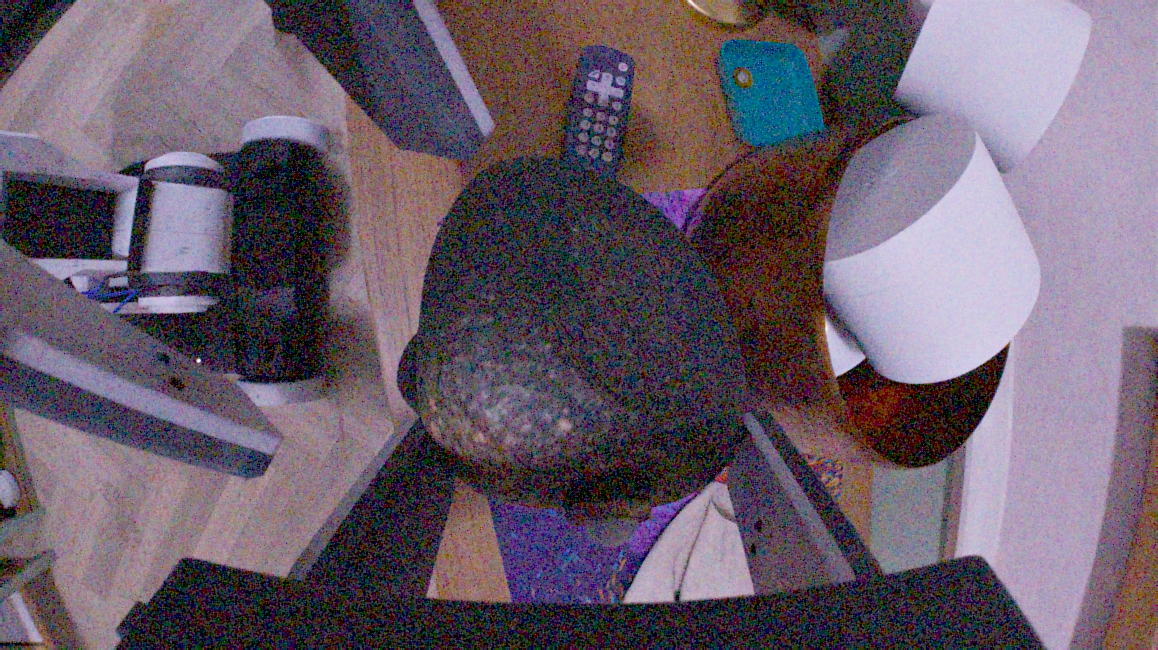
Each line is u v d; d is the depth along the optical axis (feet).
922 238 0.643
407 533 0.266
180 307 1.642
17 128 2.565
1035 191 0.958
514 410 0.228
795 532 0.225
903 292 0.704
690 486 0.287
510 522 1.336
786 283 0.839
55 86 2.659
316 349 3.346
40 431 2.820
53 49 2.598
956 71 0.730
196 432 0.177
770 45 1.423
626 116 1.295
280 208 2.866
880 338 0.807
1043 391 1.022
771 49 1.450
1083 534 0.879
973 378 1.056
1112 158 0.719
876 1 1.270
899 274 0.689
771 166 0.969
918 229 0.639
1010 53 0.632
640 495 0.259
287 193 2.828
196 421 0.175
